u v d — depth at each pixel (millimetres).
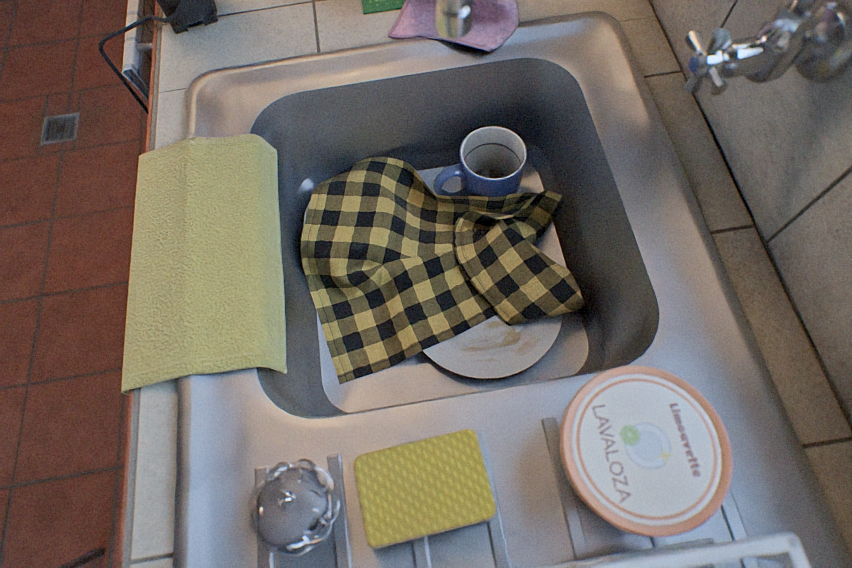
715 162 561
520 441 454
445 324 659
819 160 437
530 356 630
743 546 312
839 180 422
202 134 596
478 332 657
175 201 555
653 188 546
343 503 438
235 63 648
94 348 1462
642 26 642
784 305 495
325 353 657
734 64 401
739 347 471
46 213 1646
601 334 632
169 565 432
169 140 605
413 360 652
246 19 678
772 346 480
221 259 529
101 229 1614
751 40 399
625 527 364
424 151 742
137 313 517
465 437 431
